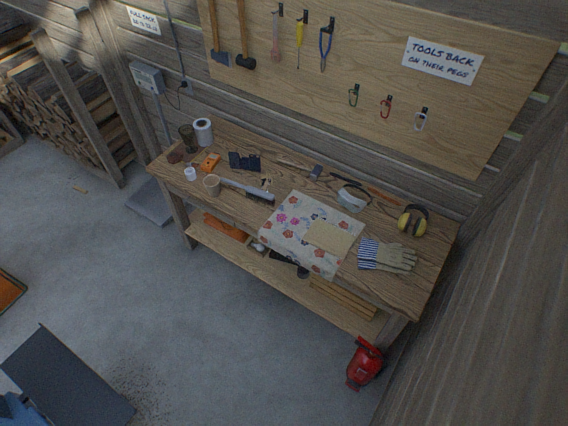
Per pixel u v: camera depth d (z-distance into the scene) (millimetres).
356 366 1874
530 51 1106
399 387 1594
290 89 1767
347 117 1685
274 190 1874
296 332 2289
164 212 2814
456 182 1610
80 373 1448
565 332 511
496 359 714
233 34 1733
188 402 2062
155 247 2695
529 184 1205
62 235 2780
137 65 2236
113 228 2809
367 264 1583
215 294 2457
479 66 1210
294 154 2031
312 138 1942
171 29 1956
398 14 1249
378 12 1282
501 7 1087
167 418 2016
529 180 1215
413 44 1283
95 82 2556
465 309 1152
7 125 3221
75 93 2346
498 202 1479
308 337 2268
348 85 1562
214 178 1829
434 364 1179
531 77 1152
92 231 2796
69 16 2480
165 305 2418
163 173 1965
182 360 2202
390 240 1674
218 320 2347
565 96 1092
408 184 1779
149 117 2822
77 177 3146
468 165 1497
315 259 1619
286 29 1546
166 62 2215
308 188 1877
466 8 1139
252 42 1700
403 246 1653
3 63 2709
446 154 1521
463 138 1427
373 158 1792
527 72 1148
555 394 460
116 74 2658
